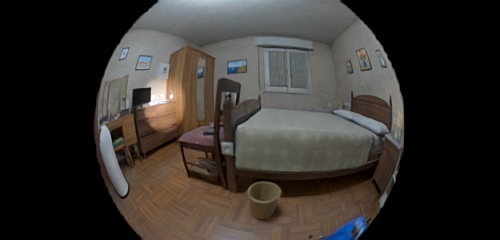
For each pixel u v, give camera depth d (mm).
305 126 855
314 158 679
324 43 1963
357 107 1373
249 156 774
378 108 667
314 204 661
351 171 620
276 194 673
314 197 743
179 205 630
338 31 991
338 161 638
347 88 1732
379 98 592
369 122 689
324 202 641
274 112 1625
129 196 315
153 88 1563
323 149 658
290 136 708
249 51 2586
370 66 593
